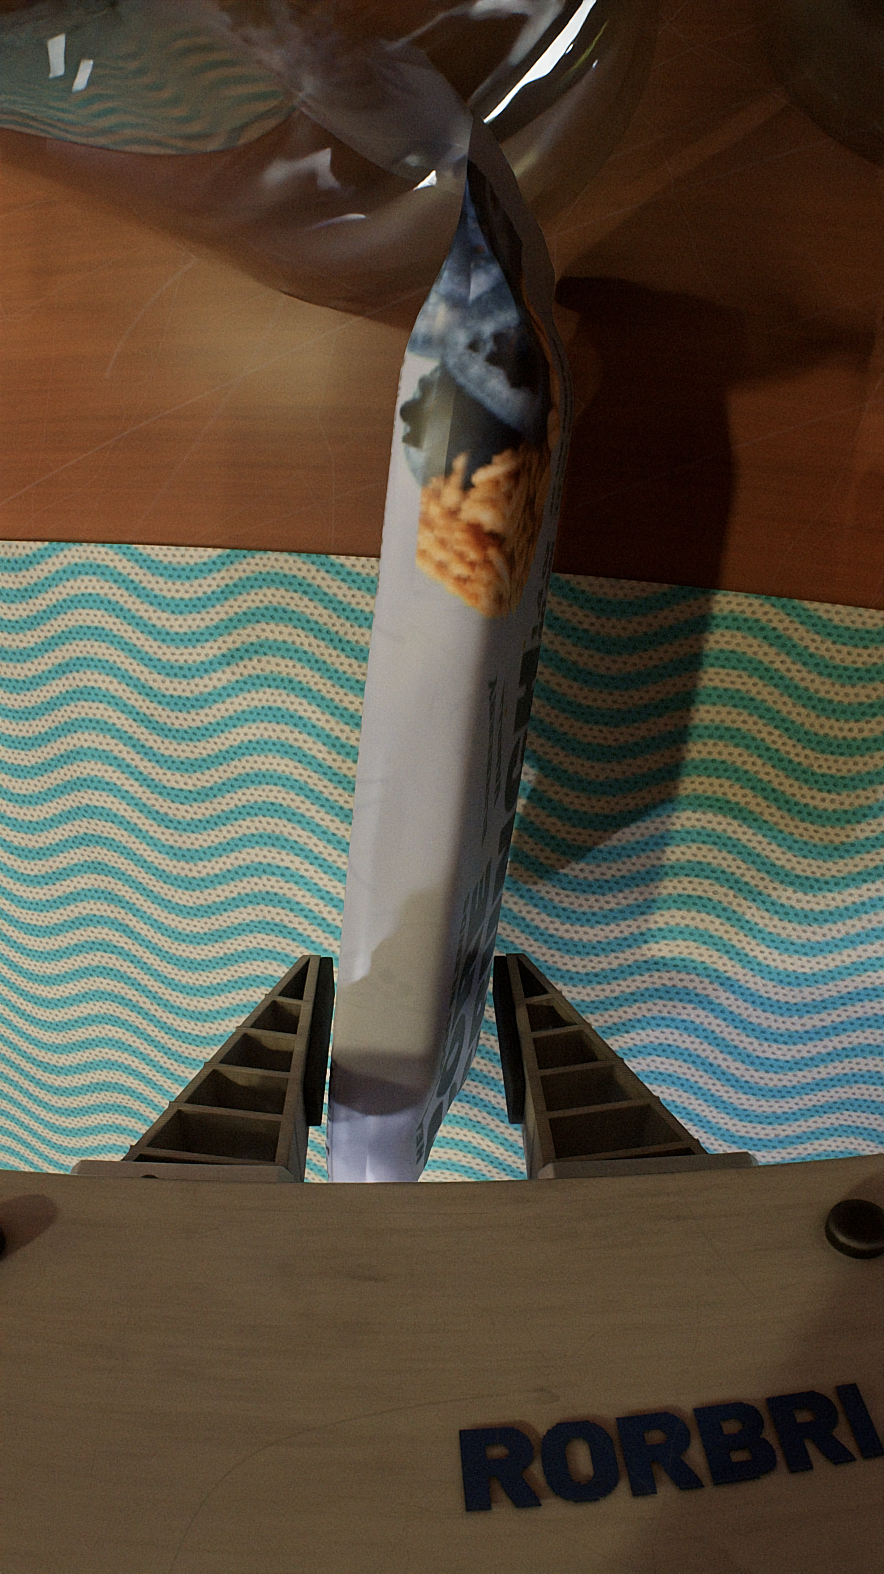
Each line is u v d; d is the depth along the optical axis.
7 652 0.185
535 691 0.164
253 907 0.189
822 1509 0.055
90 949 0.202
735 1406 0.063
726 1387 0.065
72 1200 0.080
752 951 0.168
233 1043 0.132
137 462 0.169
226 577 0.170
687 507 0.150
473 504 0.104
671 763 0.162
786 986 0.168
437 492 0.105
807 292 0.136
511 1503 0.057
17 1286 0.071
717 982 0.171
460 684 0.111
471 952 0.139
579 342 0.146
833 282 0.134
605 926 0.173
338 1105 0.132
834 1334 0.069
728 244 0.136
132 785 0.187
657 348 0.144
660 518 0.151
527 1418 0.063
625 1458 0.059
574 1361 0.068
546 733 0.165
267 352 0.158
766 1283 0.074
